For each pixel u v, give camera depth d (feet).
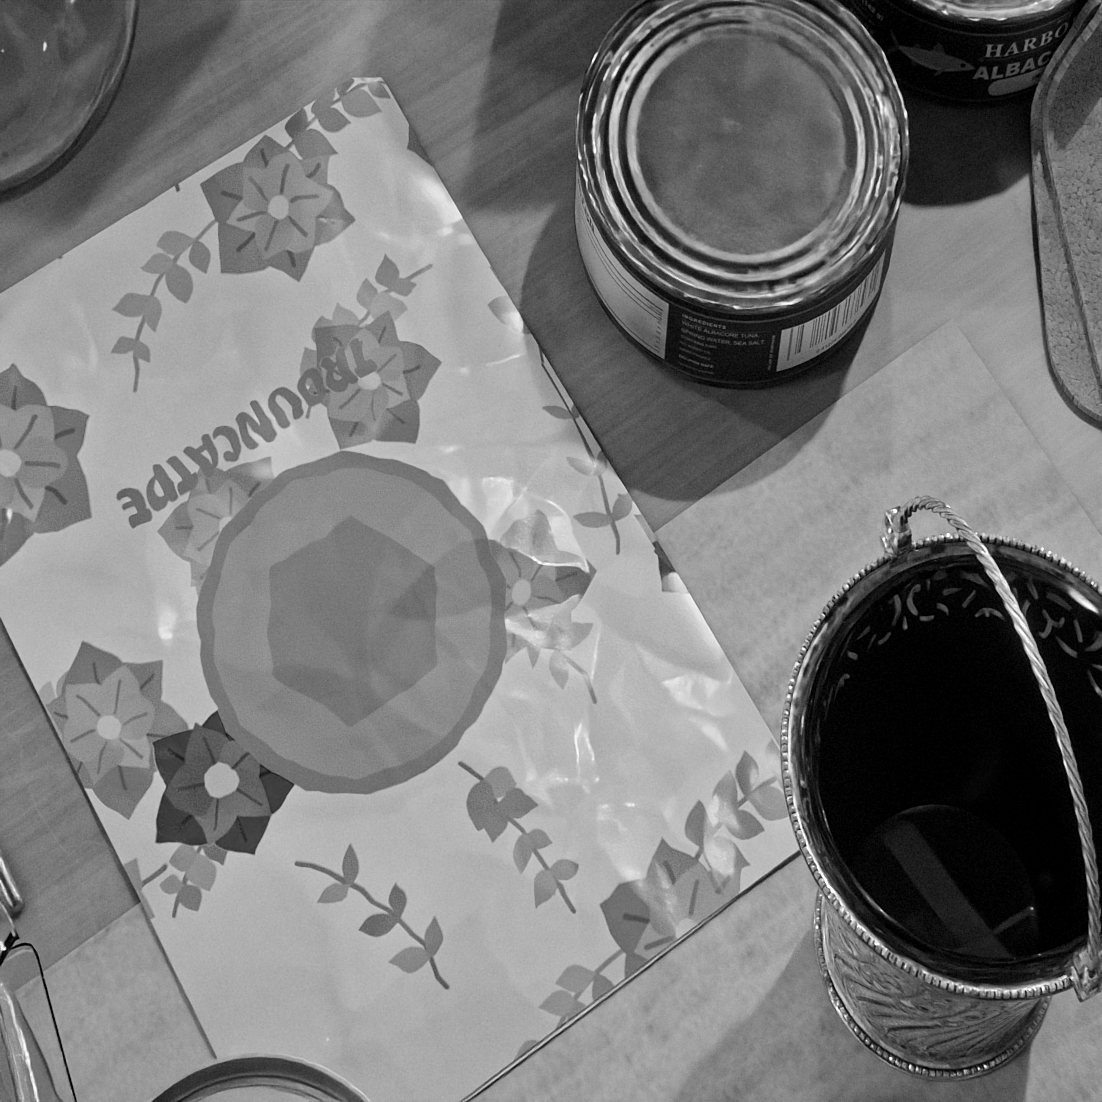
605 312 2.447
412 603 2.342
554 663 2.320
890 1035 2.176
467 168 2.520
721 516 2.382
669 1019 2.204
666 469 2.402
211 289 2.459
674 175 2.403
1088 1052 2.200
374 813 2.264
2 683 2.311
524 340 2.445
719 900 2.240
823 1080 2.187
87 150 2.520
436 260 2.475
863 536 2.377
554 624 2.334
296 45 2.570
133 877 2.240
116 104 2.540
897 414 2.424
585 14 2.590
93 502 2.374
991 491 2.396
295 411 2.413
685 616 2.338
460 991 2.206
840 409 2.425
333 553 2.360
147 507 2.374
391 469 2.393
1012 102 2.550
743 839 2.261
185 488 2.382
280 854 2.249
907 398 2.431
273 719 2.297
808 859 1.987
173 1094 1.828
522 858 2.251
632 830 2.262
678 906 2.237
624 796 2.274
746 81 2.443
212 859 2.246
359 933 2.223
